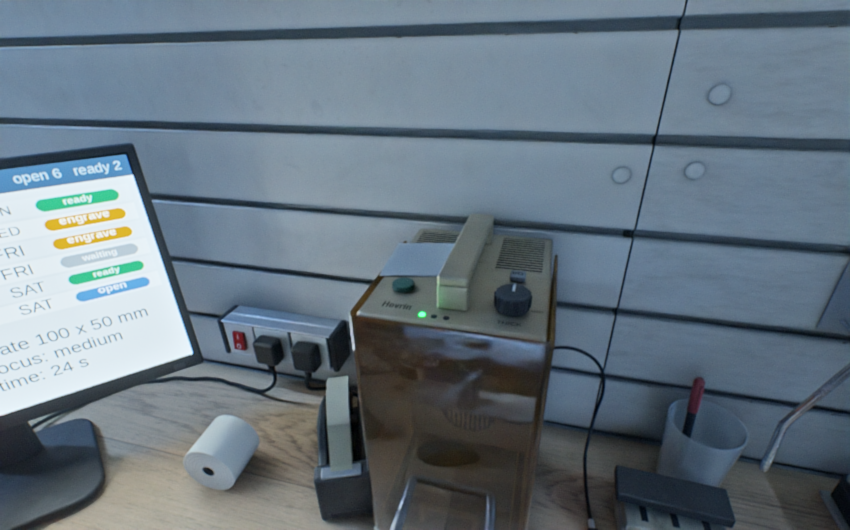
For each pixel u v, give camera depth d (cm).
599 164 46.2
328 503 50.6
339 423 50.8
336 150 53.1
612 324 54.3
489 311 36.6
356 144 52.1
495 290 39.5
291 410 68.2
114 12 52.3
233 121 54.9
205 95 54.3
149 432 64.9
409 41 45.4
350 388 58.5
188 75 53.6
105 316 54.7
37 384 53.2
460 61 45.0
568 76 43.1
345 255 59.9
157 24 51.6
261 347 62.7
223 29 49.9
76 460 59.1
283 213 59.4
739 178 43.4
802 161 41.4
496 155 48.5
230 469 53.8
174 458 60.8
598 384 59.0
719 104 41.0
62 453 60.2
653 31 39.8
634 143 44.7
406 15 44.3
